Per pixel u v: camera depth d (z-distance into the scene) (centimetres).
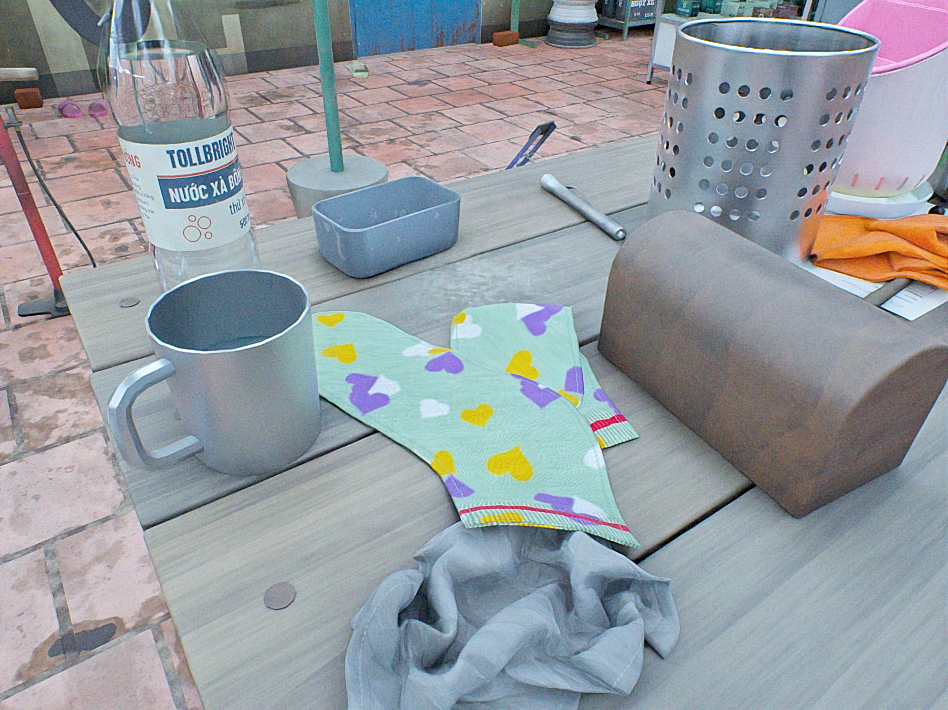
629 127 327.0
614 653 25.7
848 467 33.2
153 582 115.4
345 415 40.0
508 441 37.5
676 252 38.8
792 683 27.2
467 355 43.7
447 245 56.9
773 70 45.1
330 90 199.3
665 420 40.2
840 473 33.2
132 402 30.5
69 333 175.8
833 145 48.8
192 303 36.2
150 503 34.2
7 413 149.9
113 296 50.5
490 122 329.4
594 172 73.2
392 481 35.8
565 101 361.9
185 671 102.8
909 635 29.0
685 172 52.2
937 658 28.2
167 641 106.8
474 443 37.4
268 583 30.6
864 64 45.9
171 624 109.1
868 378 29.8
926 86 56.8
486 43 479.3
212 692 26.5
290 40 402.3
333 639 28.4
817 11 304.1
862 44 50.8
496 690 26.1
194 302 36.3
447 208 54.7
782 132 47.2
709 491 35.6
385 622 26.0
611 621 28.6
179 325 35.9
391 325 47.4
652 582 30.1
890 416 32.3
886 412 31.8
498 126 324.4
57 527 124.5
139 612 110.7
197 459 36.8
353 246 50.9
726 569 31.6
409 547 32.3
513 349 44.1
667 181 54.2
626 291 41.1
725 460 37.5
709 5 377.5
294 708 26.0
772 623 29.4
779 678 27.4
